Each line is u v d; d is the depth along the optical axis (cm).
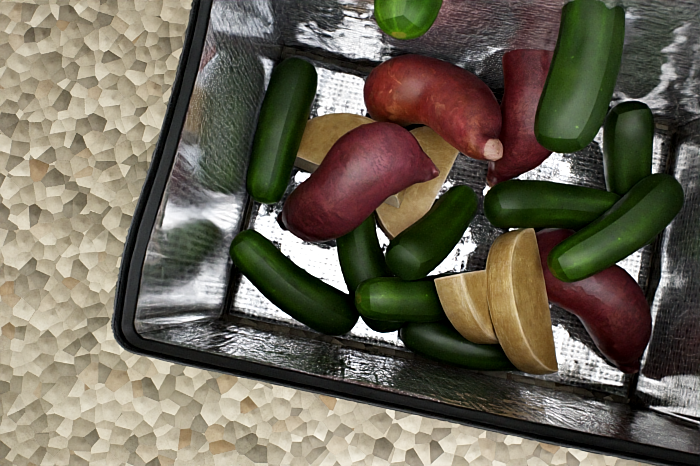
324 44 61.7
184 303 47.3
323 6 52.4
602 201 57.7
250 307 63.4
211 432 63.2
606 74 39.8
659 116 62.8
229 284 63.1
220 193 51.3
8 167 65.2
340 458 63.0
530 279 55.5
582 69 39.8
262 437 63.1
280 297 57.2
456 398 39.5
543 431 34.8
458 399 39.2
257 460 63.0
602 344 58.8
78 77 65.9
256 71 55.0
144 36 66.3
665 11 39.4
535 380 63.6
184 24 66.4
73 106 65.7
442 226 56.4
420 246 52.8
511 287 52.7
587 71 39.7
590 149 64.7
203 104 40.2
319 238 56.6
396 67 56.0
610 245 52.7
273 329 64.0
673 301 58.3
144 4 66.6
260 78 57.2
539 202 56.0
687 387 53.1
